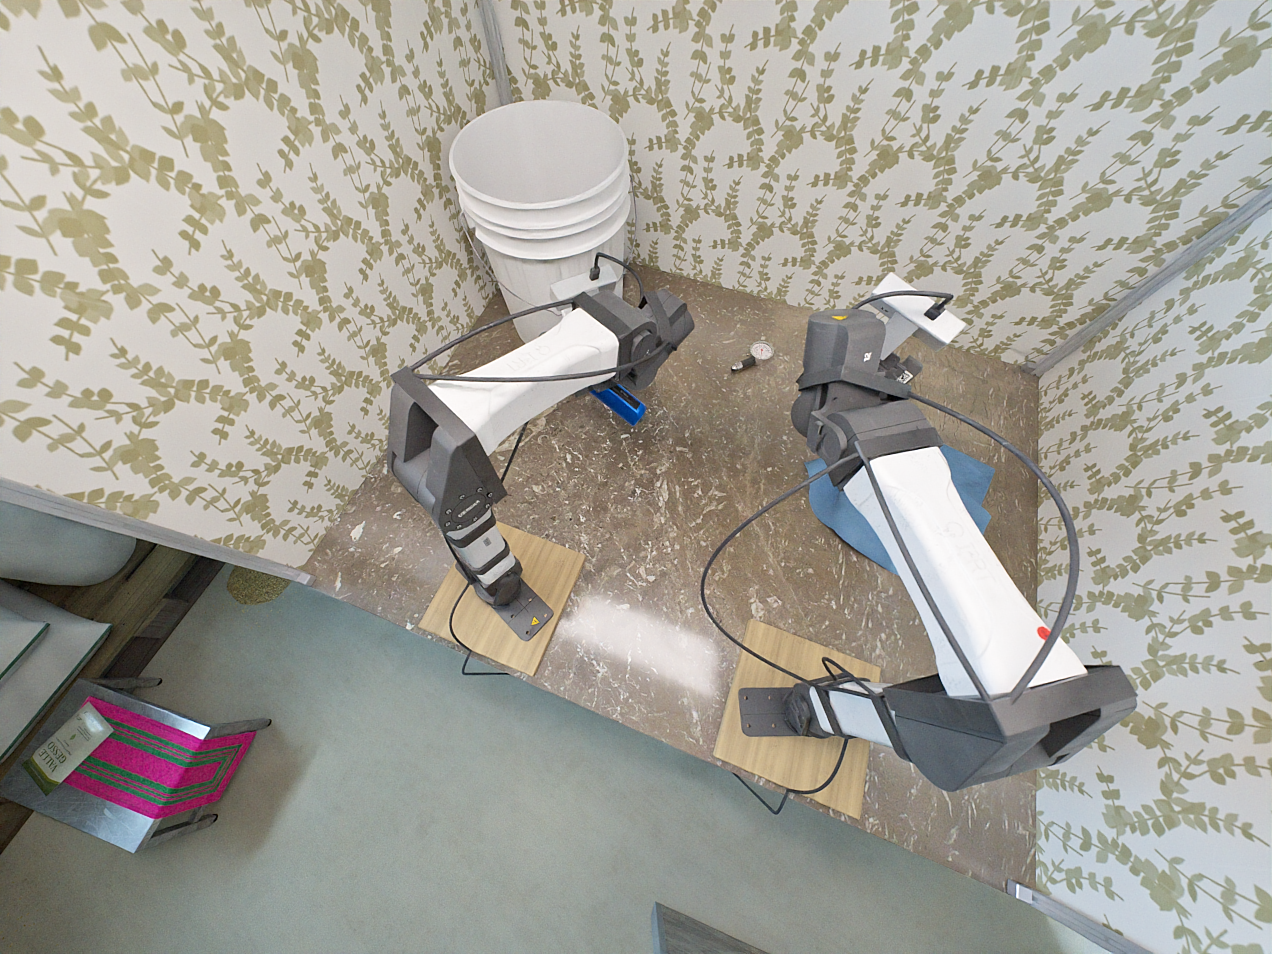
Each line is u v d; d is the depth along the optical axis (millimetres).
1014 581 765
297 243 589
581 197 649
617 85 776
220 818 1366
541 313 851
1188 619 532
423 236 788
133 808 1175
